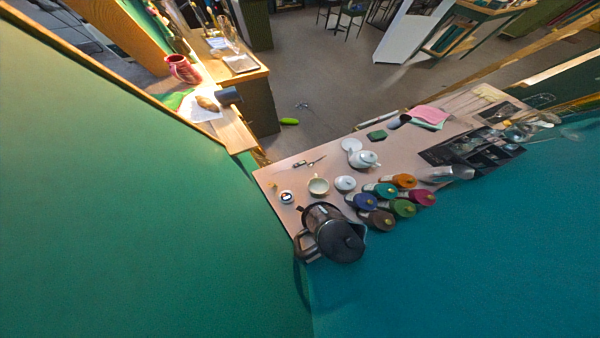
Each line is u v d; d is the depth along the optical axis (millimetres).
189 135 271
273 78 2137
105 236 82
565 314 134
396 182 428
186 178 181
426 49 2245
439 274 221
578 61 1214
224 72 800
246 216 266
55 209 72
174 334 81
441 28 3073
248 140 457
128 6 507
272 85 2063
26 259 58
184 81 529
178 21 856
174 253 110
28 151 77
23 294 53
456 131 649
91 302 64
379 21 3149
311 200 490
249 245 212
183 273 106
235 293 136
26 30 118
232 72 802
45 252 62
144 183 125
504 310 154
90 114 121
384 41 2114
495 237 241
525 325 138
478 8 1644
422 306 190
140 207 109
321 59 2403
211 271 128
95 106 130
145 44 481
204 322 98
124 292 75
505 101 724
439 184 529
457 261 229
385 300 218
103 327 63
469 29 1930
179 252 114
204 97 482
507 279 179
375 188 419
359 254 245
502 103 709
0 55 92
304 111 1845
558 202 255
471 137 524
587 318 127
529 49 984
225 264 148
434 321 170
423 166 562
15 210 62
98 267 73
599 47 1752
